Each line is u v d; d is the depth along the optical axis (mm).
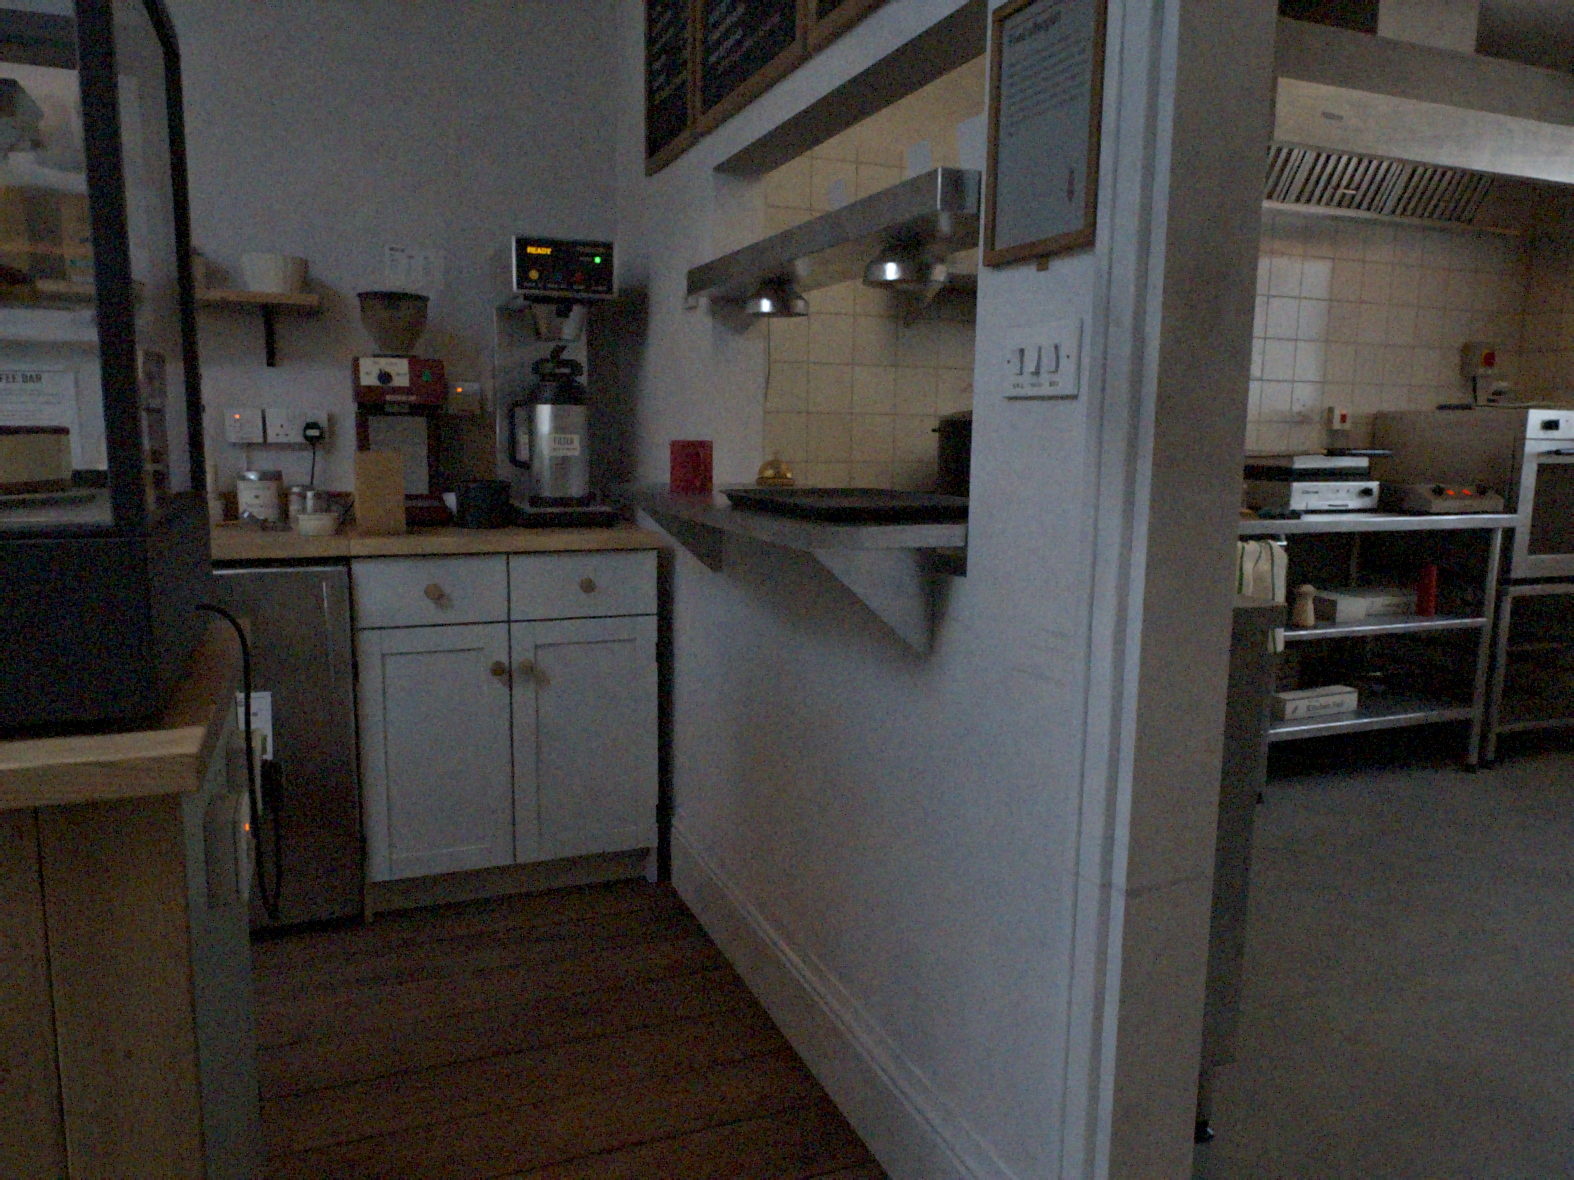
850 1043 1886
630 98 3007
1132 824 1225
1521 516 3838
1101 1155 1294
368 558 2506
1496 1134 1901
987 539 1466
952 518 1607
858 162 3426
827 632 1955
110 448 895
